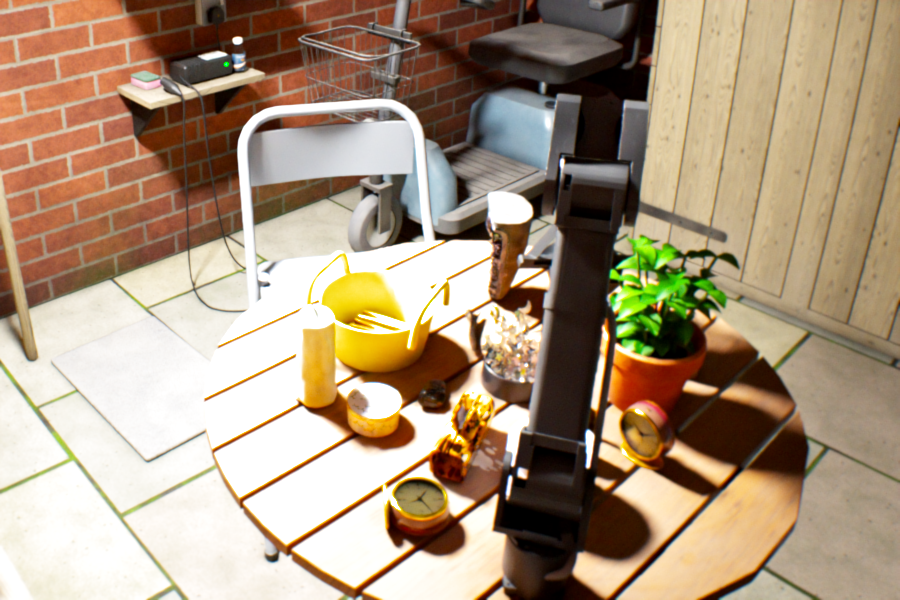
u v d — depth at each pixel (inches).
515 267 44.91
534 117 115.47
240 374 41.51
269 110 69.73
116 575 62.89
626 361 35.53
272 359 42.56
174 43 101.80
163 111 103.44
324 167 72.33
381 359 40.58
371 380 40.64
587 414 27.88
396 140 71.62
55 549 65.39
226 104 105.81
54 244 99.08
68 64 94.17
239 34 107.24
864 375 79.23
